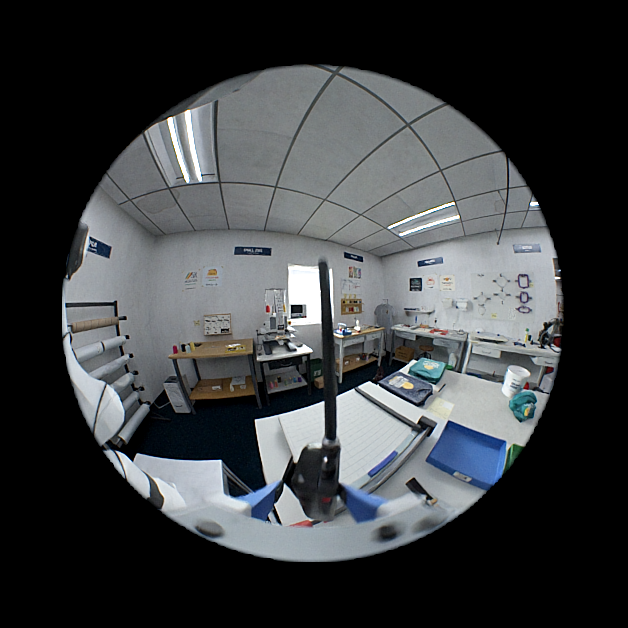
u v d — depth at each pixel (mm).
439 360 1950
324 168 780
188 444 588
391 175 730
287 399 1708
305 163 719
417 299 2460
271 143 468
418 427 281
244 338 1915
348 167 744
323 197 1215
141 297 958
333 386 79
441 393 539
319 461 67
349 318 2808
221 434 894
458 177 367
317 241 2366
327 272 85
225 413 1236
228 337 1801
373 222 1671
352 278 2788
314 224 1844
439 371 708
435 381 661
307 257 2299
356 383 2060
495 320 927
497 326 887
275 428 427
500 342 664
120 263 471
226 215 1299
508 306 679
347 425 410
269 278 2036
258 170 733
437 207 928
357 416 453
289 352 1698
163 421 676
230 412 1277
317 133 407
